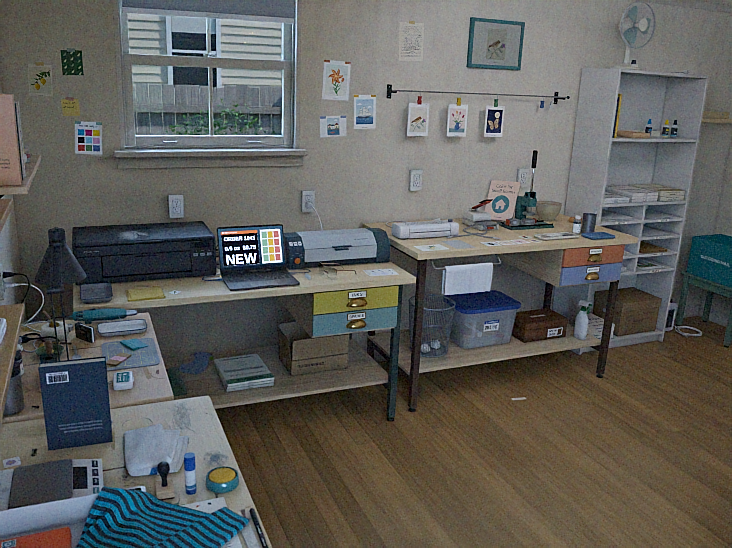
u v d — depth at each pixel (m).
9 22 2.810
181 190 3.305
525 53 3.865
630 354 4.317
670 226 4.405
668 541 2.520
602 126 3.921
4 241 2.587
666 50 4.278
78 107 3.013
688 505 2.748
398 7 3.483
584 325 3.929
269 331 3.713
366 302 3.040
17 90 2.895
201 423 1.797
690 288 5.011
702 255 4.622
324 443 3.122
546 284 4.345
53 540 1.284
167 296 2.703
